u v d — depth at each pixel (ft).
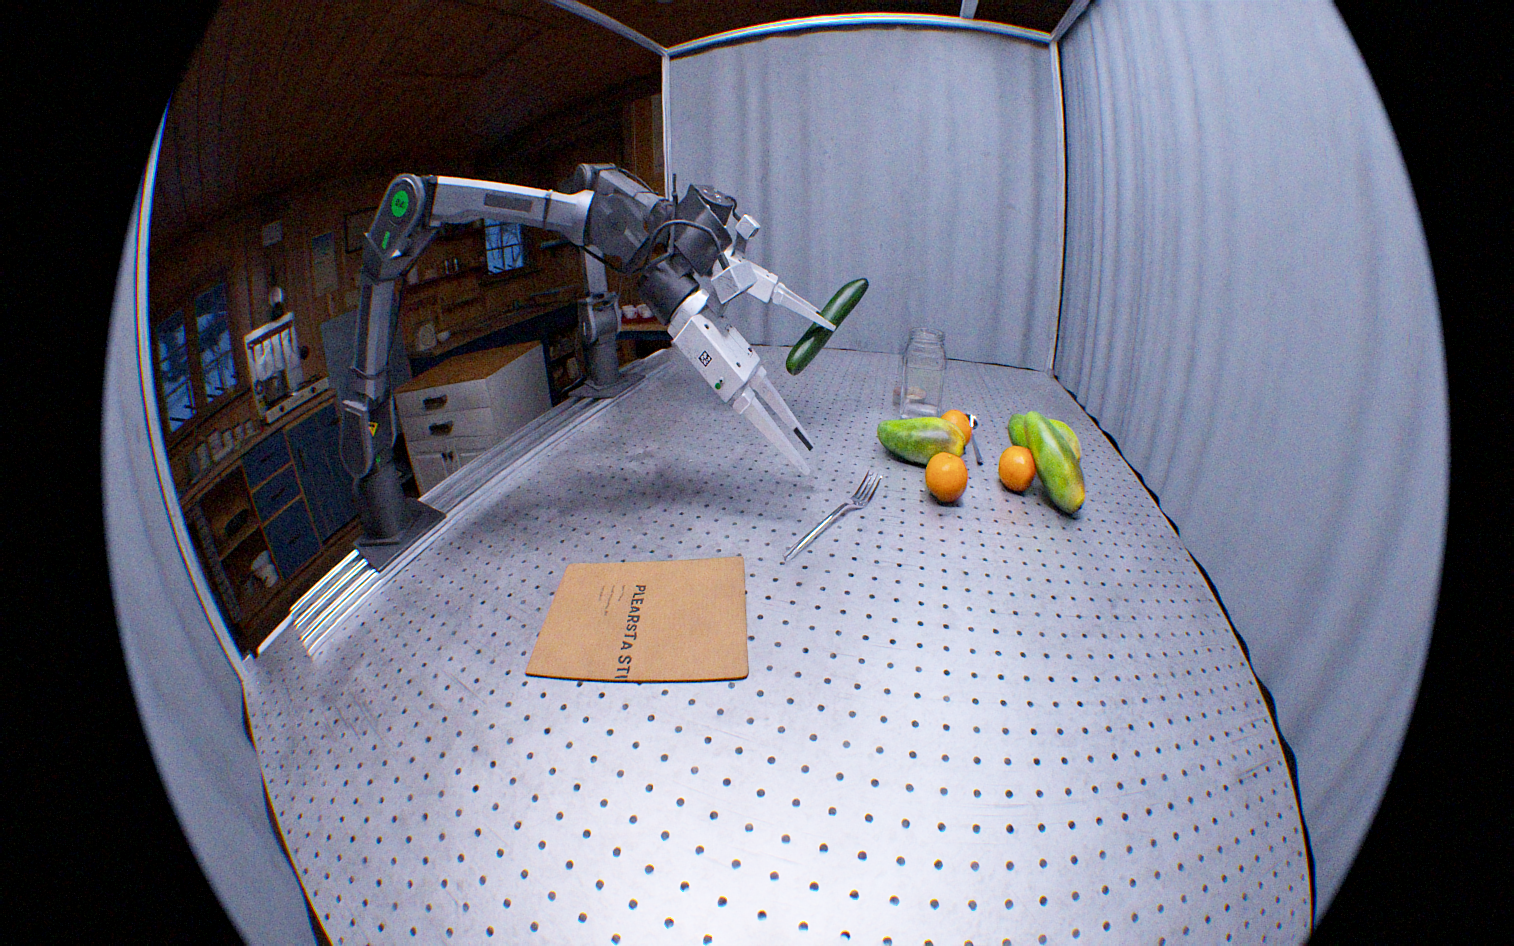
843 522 1.696
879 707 0.988
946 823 0.698
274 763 0.394
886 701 1.001
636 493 1.930
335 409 5.451
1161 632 0.969
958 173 3.167
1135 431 1.900
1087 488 1.778
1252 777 0.396
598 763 0.844
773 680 1.083
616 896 0.576
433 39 3.009
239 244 2.630
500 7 3.157
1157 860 0.419
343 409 1.113
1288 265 0.555
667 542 1.616
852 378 3.274
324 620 0.926
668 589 1.374
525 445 2.325
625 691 1.038
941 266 3.502
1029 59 2.498
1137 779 0.618
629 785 0.806
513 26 3.747
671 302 1.455
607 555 1.554
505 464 2.063
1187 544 1.269
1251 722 0.528
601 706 0.989
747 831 0.760
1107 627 1.061
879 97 3.098
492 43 3.933
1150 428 1.752
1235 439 0.982
